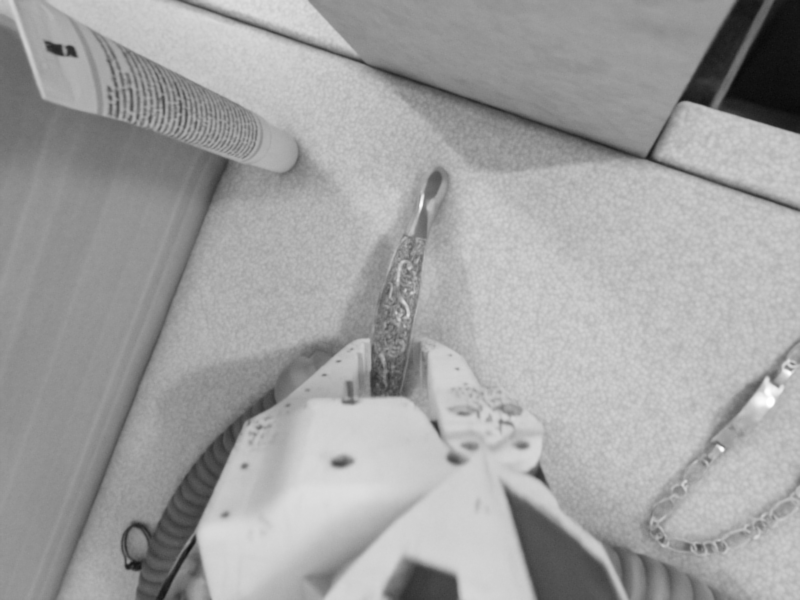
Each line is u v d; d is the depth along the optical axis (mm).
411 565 72
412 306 169
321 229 201
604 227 165
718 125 153
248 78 210
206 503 212
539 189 172
